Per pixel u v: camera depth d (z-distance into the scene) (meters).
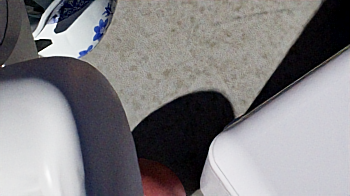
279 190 0.656
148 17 0.895
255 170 0.658
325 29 0.906
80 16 0.751
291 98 0.673
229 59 0.892
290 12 0.907
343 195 0.659
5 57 0.514
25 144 0.386
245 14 0.903
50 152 0.385
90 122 0.387
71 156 0.374
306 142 0.665
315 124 0.669
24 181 0.387
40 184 0.388
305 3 0.910
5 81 0.402
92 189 0.366
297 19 0.906
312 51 0.900
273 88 0.889
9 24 0.497
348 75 0.678
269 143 0.663
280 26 0.903
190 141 0.871
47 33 0.753
